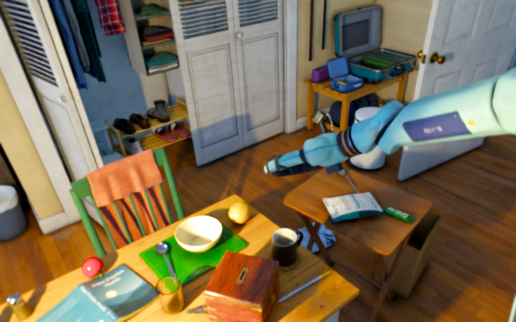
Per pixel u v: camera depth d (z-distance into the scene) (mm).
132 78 3155
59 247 2332
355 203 1490
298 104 3366
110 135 2970
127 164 1503
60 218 2448
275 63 3044
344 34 3254
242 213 1334
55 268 2190
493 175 2779
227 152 3136
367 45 3484
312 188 1660
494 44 2513
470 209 2475
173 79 3227
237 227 1356
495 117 461
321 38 3184
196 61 2601
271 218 2479
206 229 1310
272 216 2495
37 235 2431
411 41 3256
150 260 1232
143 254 1256
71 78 1792
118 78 3085
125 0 2510
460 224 2362
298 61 3139
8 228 2357
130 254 1266
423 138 589
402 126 612
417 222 1453
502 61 2663
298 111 3406
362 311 1873
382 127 663
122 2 2561
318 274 1165
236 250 1255
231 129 3059
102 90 3049
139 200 1662
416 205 1537
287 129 3412
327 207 1512
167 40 2745
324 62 3334
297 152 783
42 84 1952
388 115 659
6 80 1937
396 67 3077
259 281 996
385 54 3346
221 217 1405
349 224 1458
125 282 1155
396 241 1373
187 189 2784
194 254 1247
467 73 2515
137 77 3178
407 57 3293
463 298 1913
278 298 1097
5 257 2279
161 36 2701
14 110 2036
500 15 2395
